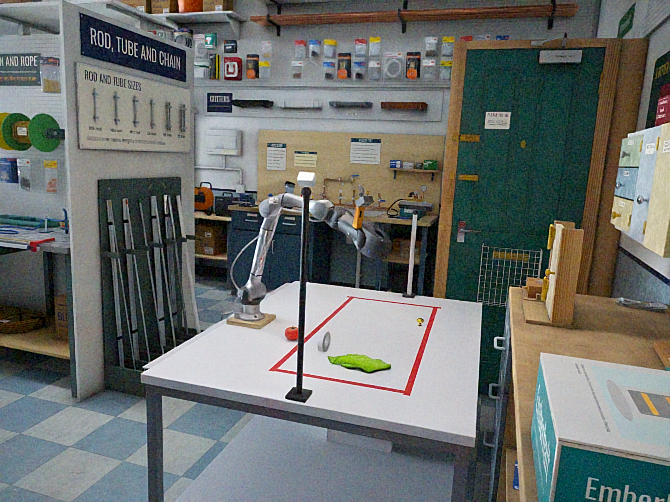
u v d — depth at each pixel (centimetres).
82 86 255.3
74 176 257.7
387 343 186.8
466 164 289.0
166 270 335.8
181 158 342.0
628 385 77.9
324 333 173.9
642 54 256.7
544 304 175.4
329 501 172.3
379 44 474.3
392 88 478.9
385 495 176.7
